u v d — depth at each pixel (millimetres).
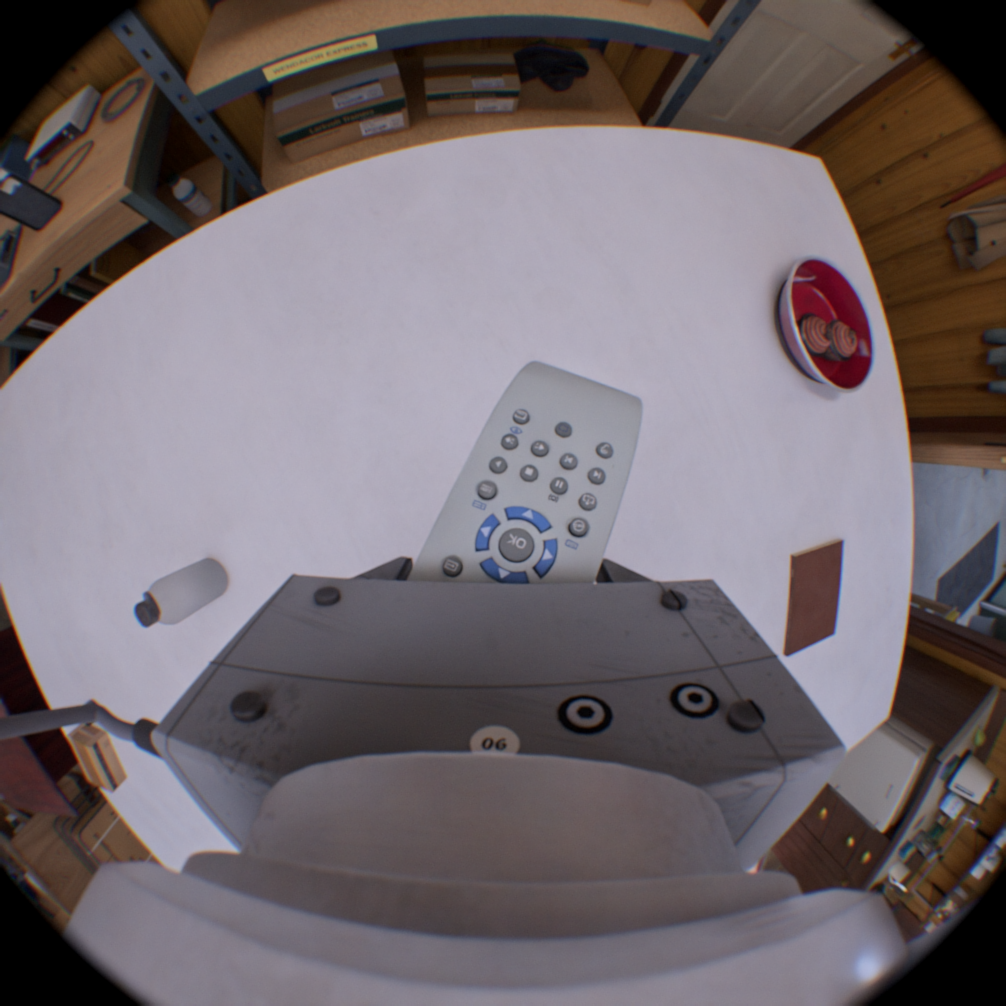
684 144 436
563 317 456
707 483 496
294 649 67
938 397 933
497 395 460
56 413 388
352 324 434
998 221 336
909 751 756
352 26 281
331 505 456
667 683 60
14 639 642
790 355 472
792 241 469
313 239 414
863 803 923
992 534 1675
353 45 304
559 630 76
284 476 446
